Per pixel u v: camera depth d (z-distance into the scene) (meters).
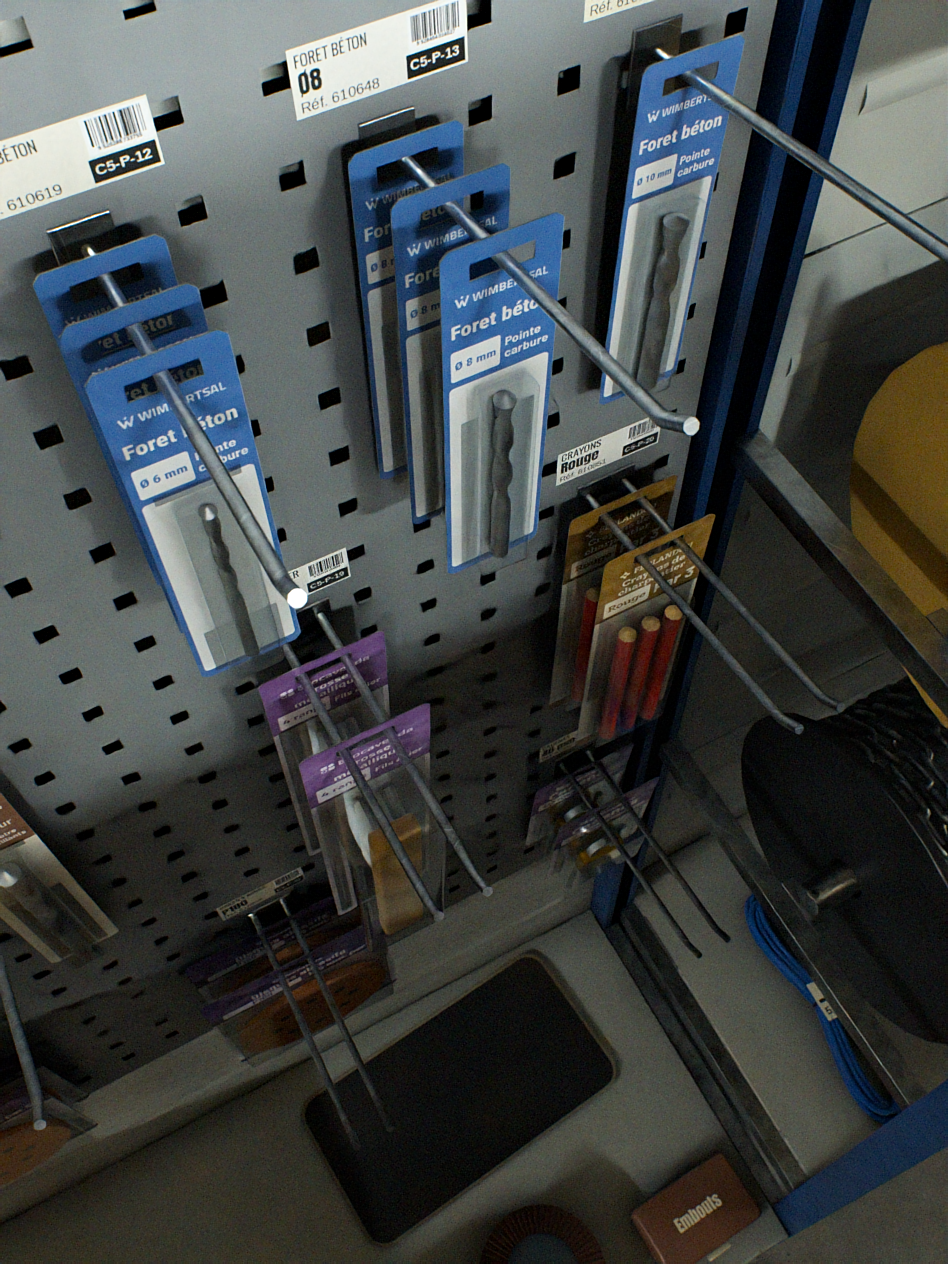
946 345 0.605
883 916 0.928
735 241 0.591
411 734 0.623
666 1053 1.335
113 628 0.580
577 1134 1.292
